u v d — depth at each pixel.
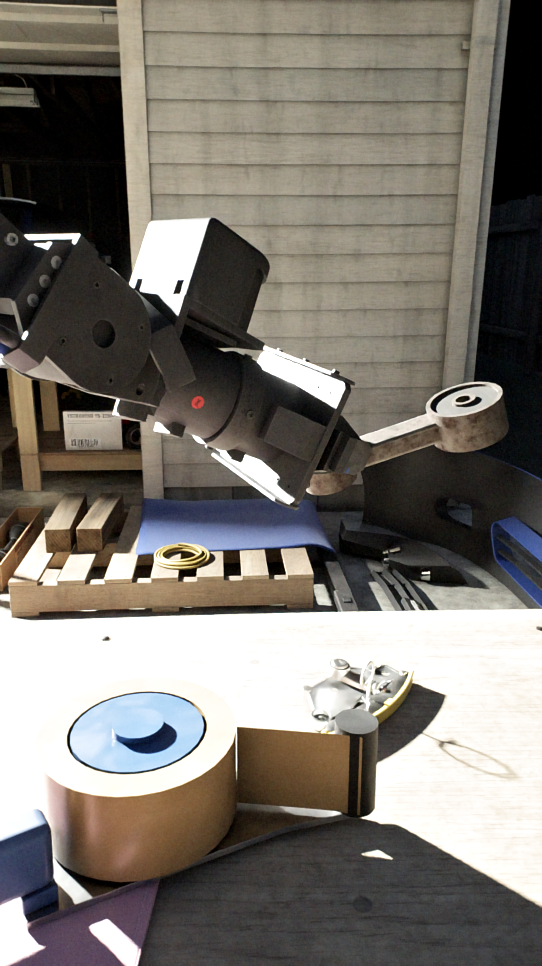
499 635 0.651
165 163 3.129
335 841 0.420
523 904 0.382
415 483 3.170
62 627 0.665
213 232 0.428
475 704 0.549
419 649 0.626
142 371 0.432
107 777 0.380
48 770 0.385
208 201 3.174
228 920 0.371
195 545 2.713
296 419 0.465
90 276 0.378
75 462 3.909
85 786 0.373
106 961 0.345
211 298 0.436
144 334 0.408
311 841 0.420
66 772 0.384
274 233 3.222
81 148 10.710
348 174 3.175
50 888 0.368
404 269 3.290
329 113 3.107
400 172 3.185
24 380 3.742
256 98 3.072
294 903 0.381
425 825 0.432
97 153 10.854
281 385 0.488
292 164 3.150
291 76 3.065
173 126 3.084
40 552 2.713
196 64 3.027
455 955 0.354
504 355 9.140
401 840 0.421
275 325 3.324
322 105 3.101
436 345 3.391
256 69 3.053
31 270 0.358
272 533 2.891
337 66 3.057
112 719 0.427
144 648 0.627
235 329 0.455
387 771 0.477
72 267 0.366
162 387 0.424
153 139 3.100
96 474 4.214
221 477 3.504
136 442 3.957
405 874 0.399
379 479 3.201
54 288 0.360
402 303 3.326
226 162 3.129
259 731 0.419
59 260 0.365
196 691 0.454
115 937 0.357
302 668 0.595
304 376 0.501
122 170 10.931
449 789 0.462
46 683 0.577
